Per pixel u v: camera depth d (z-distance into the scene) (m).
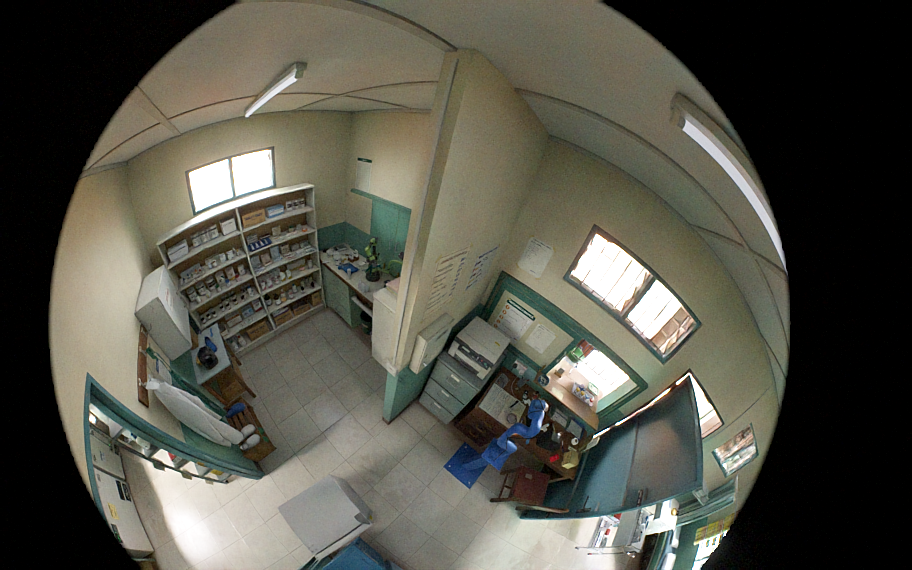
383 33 0.205
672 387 0.937
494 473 2.053
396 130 1.602
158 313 0.765
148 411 0.454
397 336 1.163
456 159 0.555
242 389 1.925
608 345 1.335
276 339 2.733
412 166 1.748
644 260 0.896
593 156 0.804
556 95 0.363
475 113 0.453
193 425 0.801
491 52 0.245
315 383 2.448
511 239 1.549
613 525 1.352
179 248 1.127
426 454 2.131
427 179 0.594
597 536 1.152
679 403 0.786
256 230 1.907
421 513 1.666
